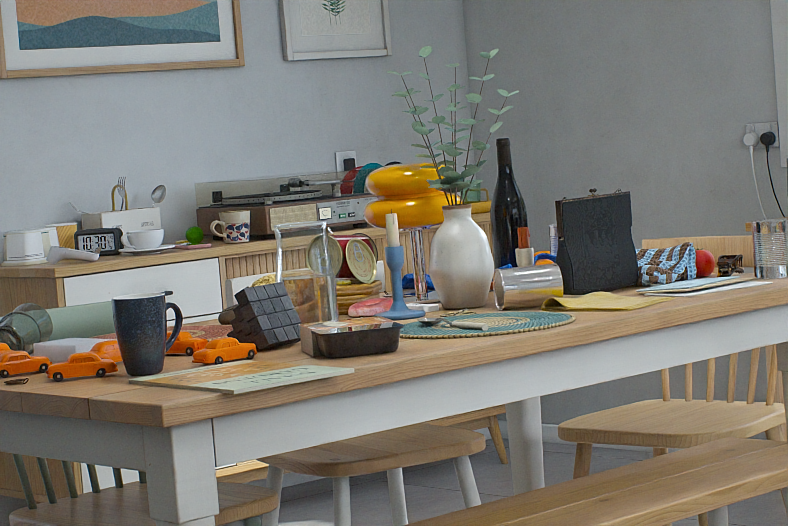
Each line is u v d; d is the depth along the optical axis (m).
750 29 5.748
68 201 5.577
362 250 3.777
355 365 2.893
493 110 3.697
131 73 5.721
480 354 3.033
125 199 5.552
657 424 3.976
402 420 2.985
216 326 3.590
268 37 6.063
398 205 3.731
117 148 5.689
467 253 3.582
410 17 6.463
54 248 5.177
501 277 3.508
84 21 5.597
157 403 2.646
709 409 4.113
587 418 4.125
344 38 6.255
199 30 5.871
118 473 3.737
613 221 3.729
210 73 5.914
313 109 6.185
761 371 5.856
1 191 5.430
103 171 5.657
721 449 3.635
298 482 6.134
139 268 5.209
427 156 3.641
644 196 6.121
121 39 5.682
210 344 3.045
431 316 3.524
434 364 2.968
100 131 5.649
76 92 5.594
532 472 4.262
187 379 2.835
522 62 6.446
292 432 2.840
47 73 5.501
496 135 6.572
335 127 6.247
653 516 3.151
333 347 2.987
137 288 5.205
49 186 5.535
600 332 3.219
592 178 6.274
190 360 3.128
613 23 6.137
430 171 3.741
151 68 5.739
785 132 5.682
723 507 3.636
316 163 6.194
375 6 6.343
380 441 4.041
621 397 6.284
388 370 2.905
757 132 5.760
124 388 2.836
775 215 5.755
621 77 6.137
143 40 5.734
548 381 3.201
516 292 3.497
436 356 2.971
